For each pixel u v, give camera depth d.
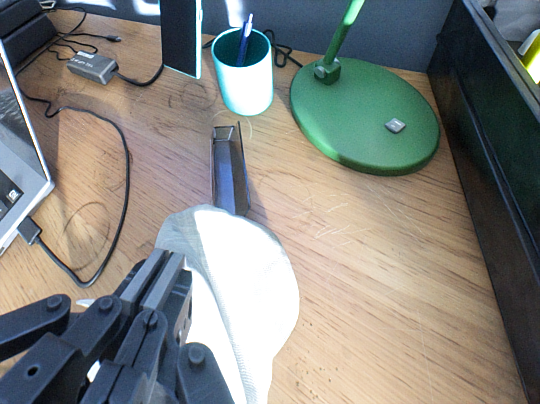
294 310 0.200
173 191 0.293
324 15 0.410
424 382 0.166
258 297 0.198
